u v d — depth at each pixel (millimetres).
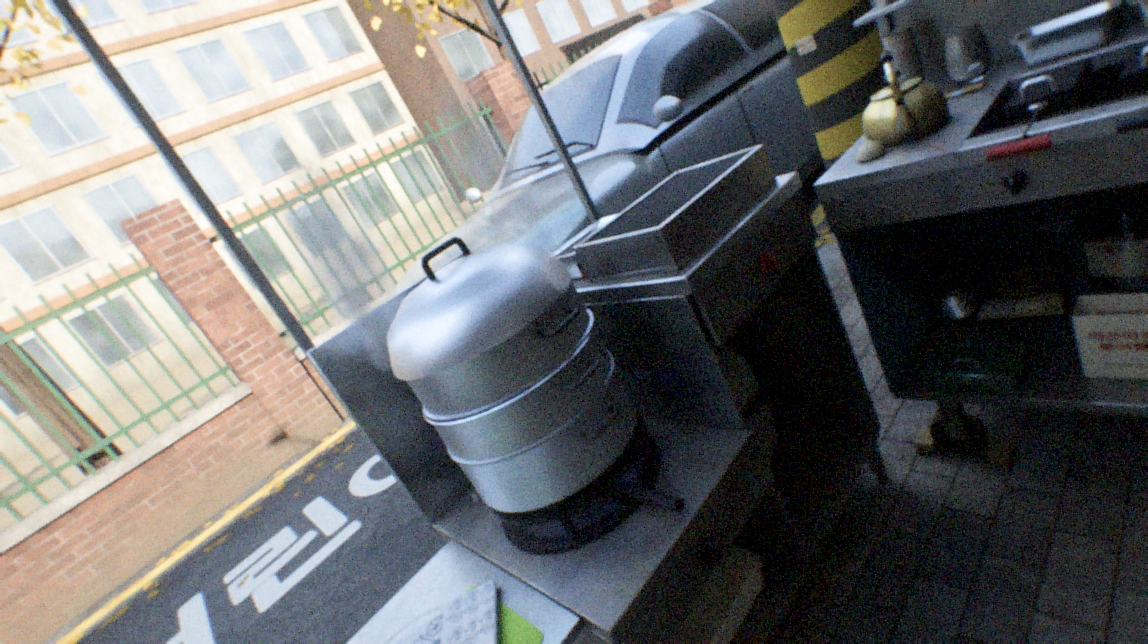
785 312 1383
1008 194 983
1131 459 1198
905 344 1430
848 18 2067
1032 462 1299
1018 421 1414
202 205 1044
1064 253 1464
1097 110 872
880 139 1189
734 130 2970
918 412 1596
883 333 1356
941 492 1341
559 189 2698
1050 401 1150
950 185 1035
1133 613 967
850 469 1328
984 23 1322
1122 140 848
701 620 1086
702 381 1056
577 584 905
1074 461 1254
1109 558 1056
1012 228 1511
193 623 2510
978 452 1365
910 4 1395
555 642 824
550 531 1054
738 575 1136
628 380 1223
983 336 1408
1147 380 1086
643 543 915
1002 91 1181
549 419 907
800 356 1428
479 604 947
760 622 1100
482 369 873
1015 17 1281
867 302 1312
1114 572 1032
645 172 2543
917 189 1076
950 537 1235
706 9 3267
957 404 1367
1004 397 1211
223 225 1063
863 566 1270
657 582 861
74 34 945
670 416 1192
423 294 925
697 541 922
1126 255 1271
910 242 1481
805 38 2144
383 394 1222
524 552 1036
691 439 1099
